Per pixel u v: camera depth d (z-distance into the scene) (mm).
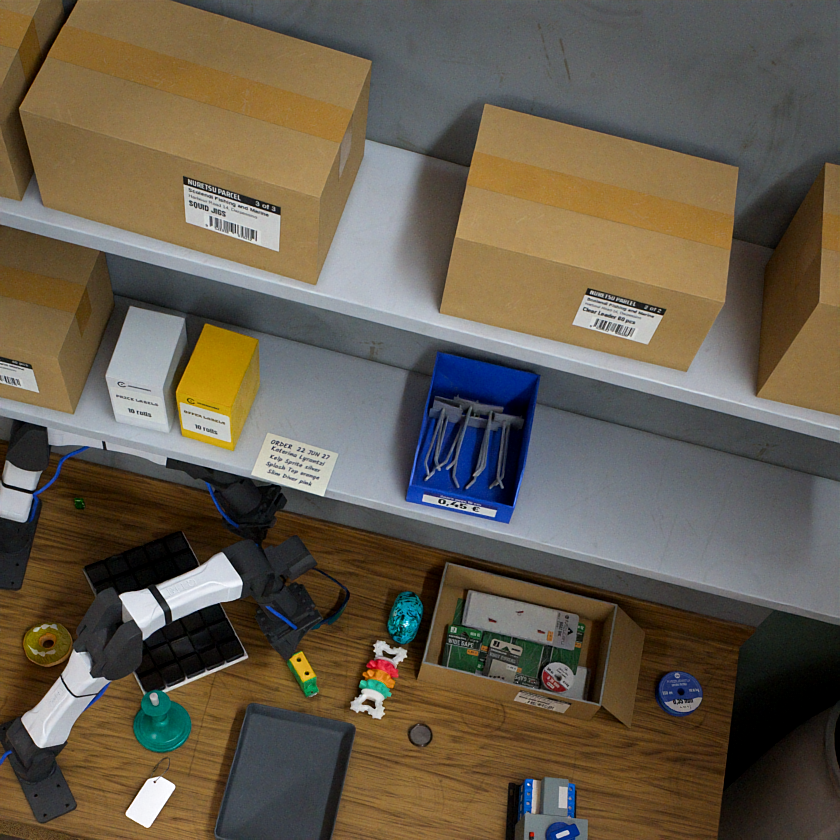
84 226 1151
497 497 1549
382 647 2031
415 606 2040
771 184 1196
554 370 1545
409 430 1571
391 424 1570
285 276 1164
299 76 1105
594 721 2080
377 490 1530
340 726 1971
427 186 1235
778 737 2596
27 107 1043
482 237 1078
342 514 2025
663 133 1165
